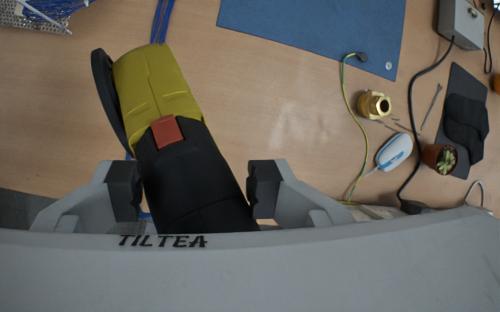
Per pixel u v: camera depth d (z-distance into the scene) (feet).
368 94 1.436
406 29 1.520
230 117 1.361
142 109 0.391
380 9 1.442
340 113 1.506
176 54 1.238
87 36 1.115
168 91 0.407
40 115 1.124
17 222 3.459
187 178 0.322
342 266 0.177
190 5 1.206
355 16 1.412
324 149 1.523
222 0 1.231
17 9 0.882
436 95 1.664
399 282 0.165
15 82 1.058
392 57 1.521
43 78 1.096
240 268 0.170
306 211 0.291
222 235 0.197
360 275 0.170
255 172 0.324
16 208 3.423
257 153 1.431
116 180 0.283
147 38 1.190
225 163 0.371
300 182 0.313
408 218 0.228
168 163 0.334
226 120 1.359
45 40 1.062
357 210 1.504
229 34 1.279
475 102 1.766
